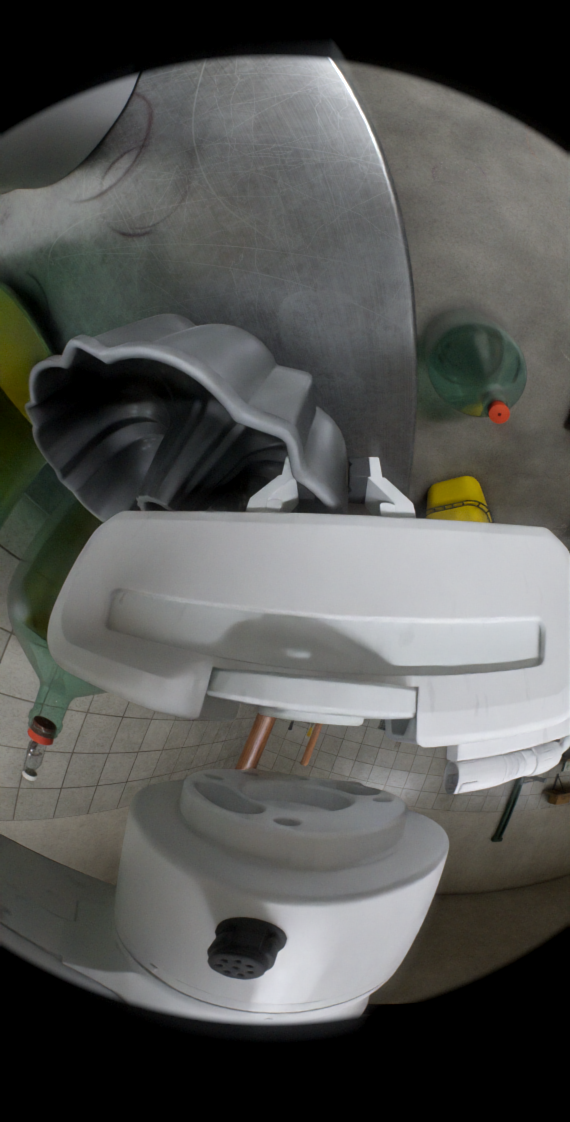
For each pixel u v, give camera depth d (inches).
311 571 3.22
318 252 3.55
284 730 76.29
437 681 2.21
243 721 60.23
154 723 32.19
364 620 2.85
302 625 2.95
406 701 2.04
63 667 2.55
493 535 3.04
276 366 5.07
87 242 3.47
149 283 4.83
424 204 11.05
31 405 4.87
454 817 42.71
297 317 5.09
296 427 4.05
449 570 2.90
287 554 3.42
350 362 5.70
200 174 2.04
